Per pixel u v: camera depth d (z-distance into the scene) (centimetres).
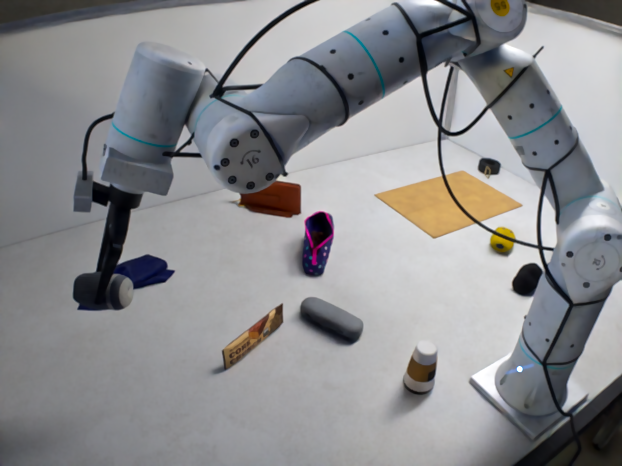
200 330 108.2
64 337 103.9
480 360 101.5
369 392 94.5
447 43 60.3
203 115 60.3
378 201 159.5
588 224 66.9
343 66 57.8
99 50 122.5
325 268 128.7
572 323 75.7
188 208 153.6
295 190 146.3
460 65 73.5
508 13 59.1
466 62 71.3
